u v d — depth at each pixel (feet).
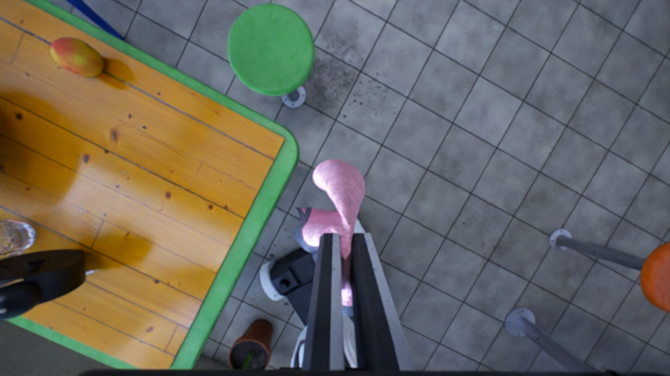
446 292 4.113
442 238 4.028
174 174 1.393
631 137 3.963
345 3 3.667
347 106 3.800
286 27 2.289
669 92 3.915
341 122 3.819
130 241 1.420
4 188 1.375
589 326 4.237
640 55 3.851
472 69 3.801
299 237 0.428
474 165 3.935
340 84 3.768
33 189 1.380
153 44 3.645
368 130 3.841
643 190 4.047
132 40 3.633
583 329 4.239
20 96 1.334
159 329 1.471
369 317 0.171
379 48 3.737
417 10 3.703
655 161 4.009
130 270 1.435
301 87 3.742
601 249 3.414
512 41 3.780
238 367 3.547
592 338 4.259
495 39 3.771
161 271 1.440
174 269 1.442
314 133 3.823
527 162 3.954
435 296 4.114
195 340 1.495
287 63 2.319
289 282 3.297
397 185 3.930
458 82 3.813
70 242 1.411
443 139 3.885
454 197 3.973
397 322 0.166
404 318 4.133
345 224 0.314
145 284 1.445
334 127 3.823
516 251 4.082
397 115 3.833
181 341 1.482
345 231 0.298
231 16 3.640
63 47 1.137
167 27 3.630
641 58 3.856
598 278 4.163
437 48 3.759
